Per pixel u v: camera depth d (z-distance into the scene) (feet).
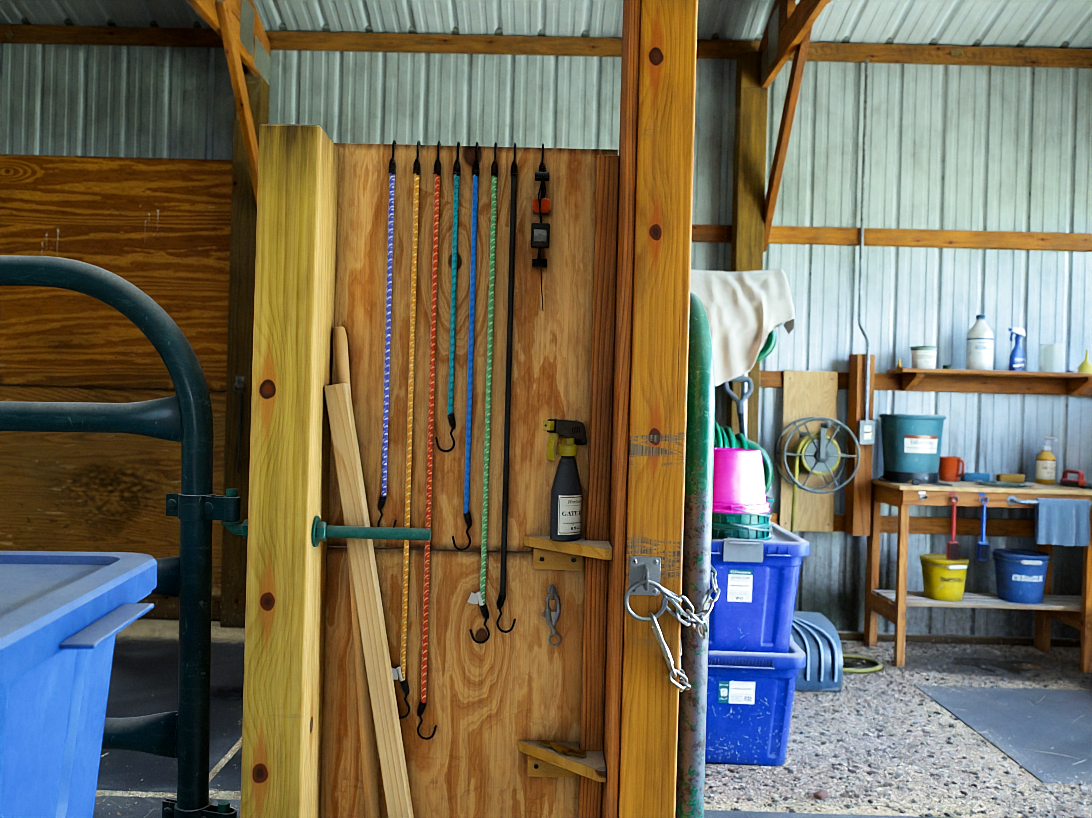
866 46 16.228
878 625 16.392
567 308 5.423
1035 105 16.324
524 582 5.431
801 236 16.253
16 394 16.367
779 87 16.383
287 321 4.977
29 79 16.539
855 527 15.799
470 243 5.429
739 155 15.804
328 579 5.445
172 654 14.218
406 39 16.325
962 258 16.349
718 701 10.342
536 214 5.423
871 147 16.367
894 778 10.161
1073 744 11.354
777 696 10.335
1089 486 14.849
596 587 5.298
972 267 16.347
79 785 3.304
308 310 4.976
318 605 5.243
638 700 4.960
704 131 16.398
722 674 10.305
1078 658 15.505
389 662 5.282
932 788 9.915
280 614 4.980
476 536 5.434
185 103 16.509
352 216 5.436
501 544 5.397
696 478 5.423
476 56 16.442
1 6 16.108
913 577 16.395
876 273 16.370
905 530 14.645
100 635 2.793
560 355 5.424
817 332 16.393
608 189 5.290
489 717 5.436
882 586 16.447
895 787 9.918
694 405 5.443
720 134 16.394
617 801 4.980
